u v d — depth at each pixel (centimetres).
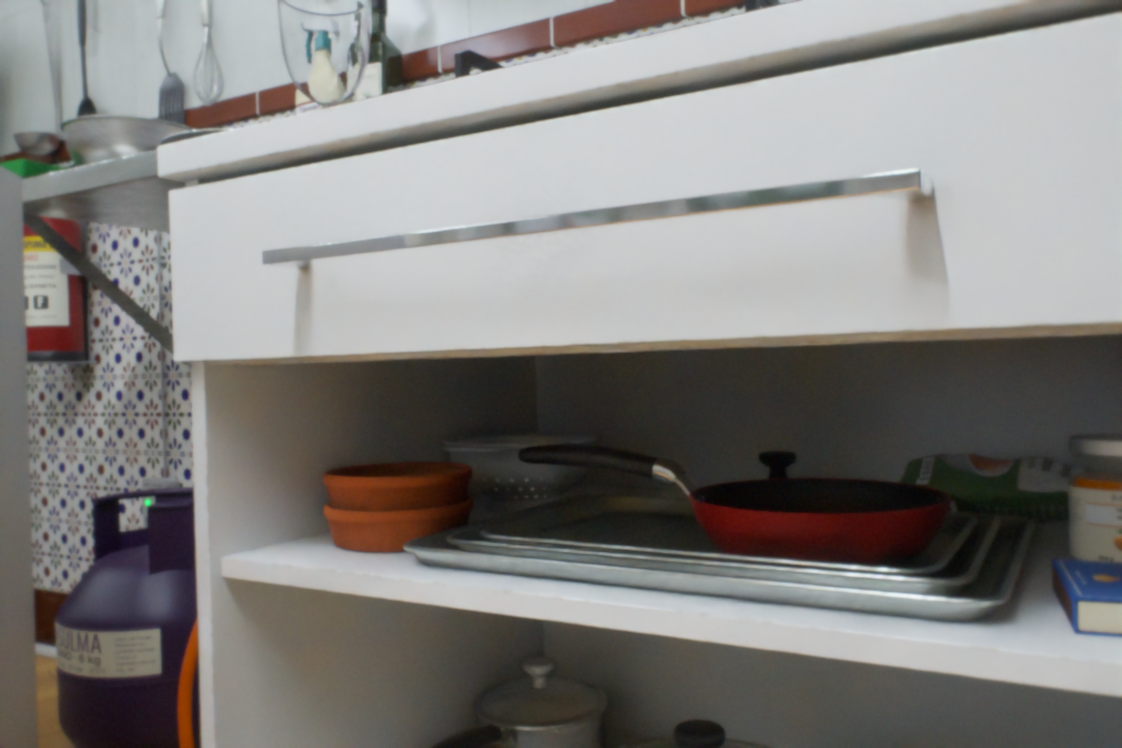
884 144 49.9
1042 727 97.6
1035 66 46.1
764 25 52.7
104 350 184.2
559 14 129.5
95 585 133.5
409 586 71.0
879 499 78.9
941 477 88.8
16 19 198.3
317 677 91.7
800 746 110.7
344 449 95.7
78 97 187.5
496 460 97.3
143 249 177.5
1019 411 98.2
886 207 49.9
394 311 67.4
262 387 86.5
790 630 56.0
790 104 52.4
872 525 63.2
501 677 119.6
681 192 55.9
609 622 62.3
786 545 64.9
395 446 102.6
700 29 54.7
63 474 191.9
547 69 60.1
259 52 160.9
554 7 130.7
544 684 110.8
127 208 141.3
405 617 103.4
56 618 138.0
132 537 149.5
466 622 113.3
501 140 62.4
